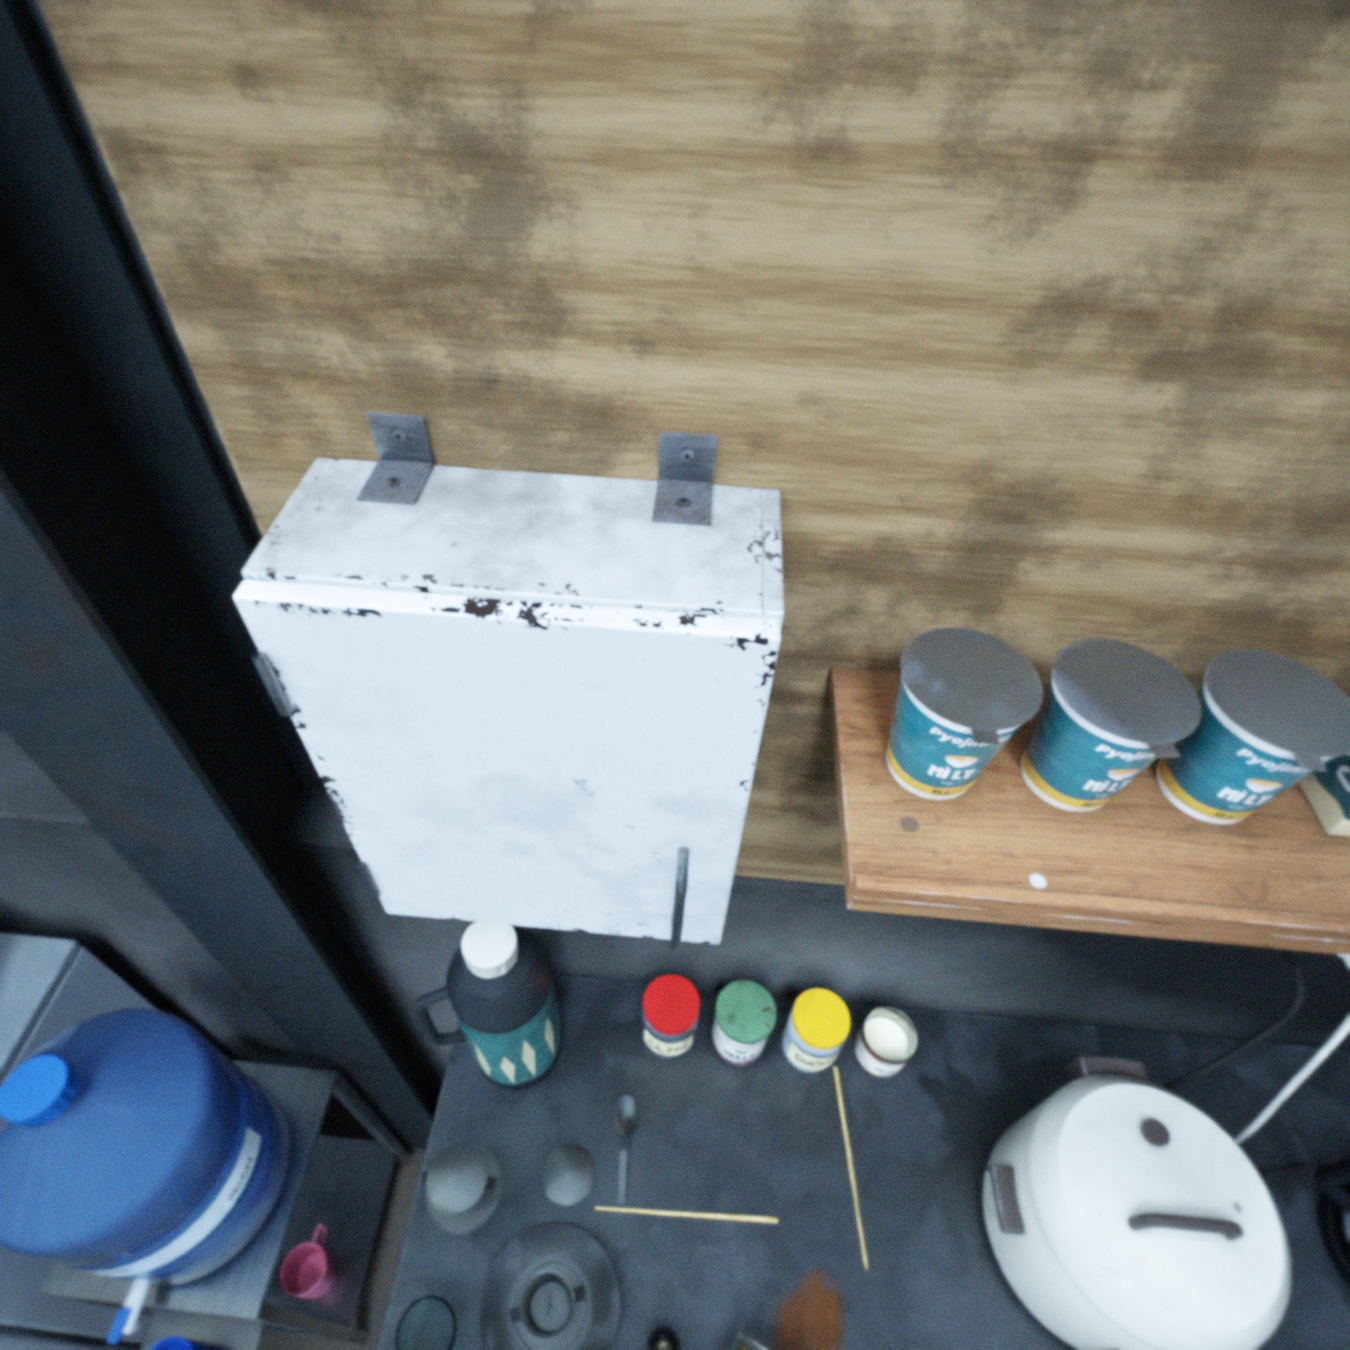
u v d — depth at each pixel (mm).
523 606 493
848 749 644
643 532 540
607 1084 1167
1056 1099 974
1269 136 403
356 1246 1564
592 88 414
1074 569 610
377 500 555
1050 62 390
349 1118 1838
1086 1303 867
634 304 493
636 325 502
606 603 497
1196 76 389
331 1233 1577
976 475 558
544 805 636
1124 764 548
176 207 475
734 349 508
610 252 472
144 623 743
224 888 887
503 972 938
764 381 522
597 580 506
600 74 409
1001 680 555
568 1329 974
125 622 718
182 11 406
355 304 508
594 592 498
